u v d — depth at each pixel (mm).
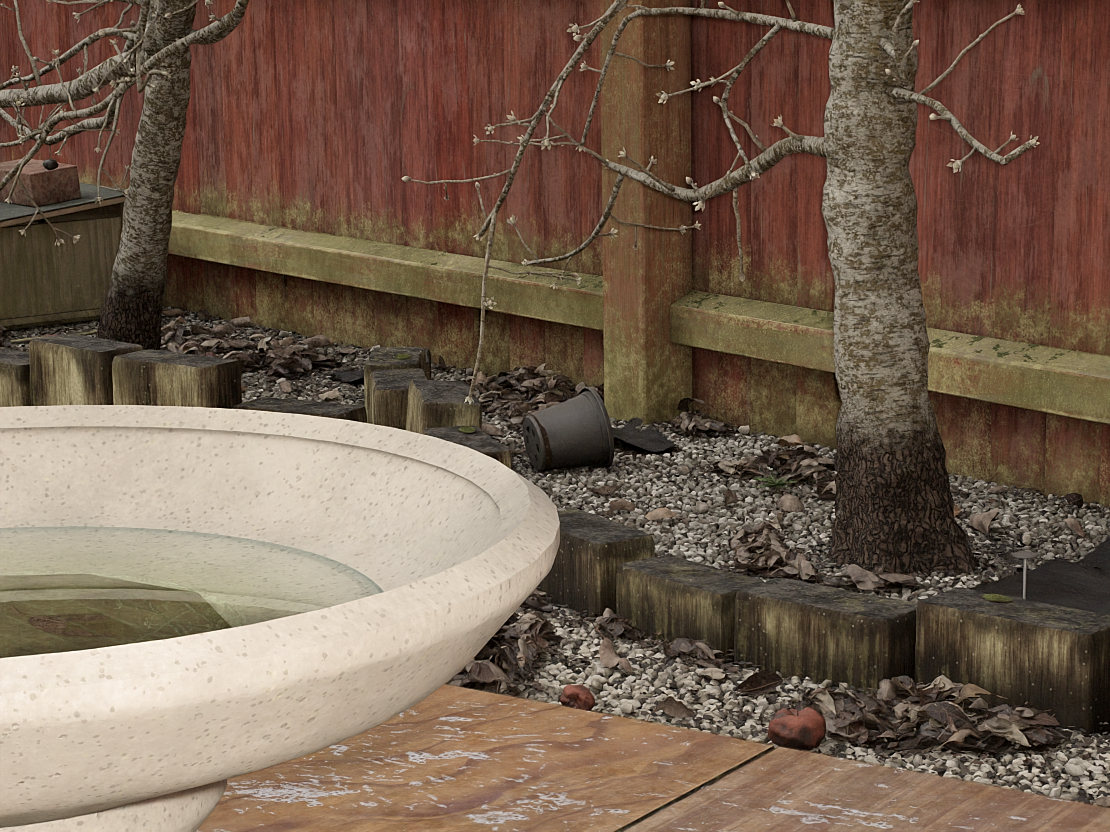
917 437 3144
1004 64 3548
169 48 4231
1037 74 3514
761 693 2859
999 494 3558
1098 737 2699
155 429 1207
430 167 4613
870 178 3130
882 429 3137
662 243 4039
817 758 2583
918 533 3153
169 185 4398
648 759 2582
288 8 4898
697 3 4011
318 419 1182
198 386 3904
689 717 2791
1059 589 3057
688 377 4109
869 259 3135
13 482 1195
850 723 2707
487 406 4204
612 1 3998
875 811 2430
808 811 2431
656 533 3369
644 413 4066
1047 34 3496
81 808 868
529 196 4398
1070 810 2429
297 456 1174
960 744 2649
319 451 1170
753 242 3971
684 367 4101
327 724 881
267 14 4962
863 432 3153
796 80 3869
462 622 896
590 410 3725
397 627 868
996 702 2796
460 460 1104
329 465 1162
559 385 4395
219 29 4192
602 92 4045
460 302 4499
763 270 3964
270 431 1186
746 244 3995
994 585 3079
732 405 4061
